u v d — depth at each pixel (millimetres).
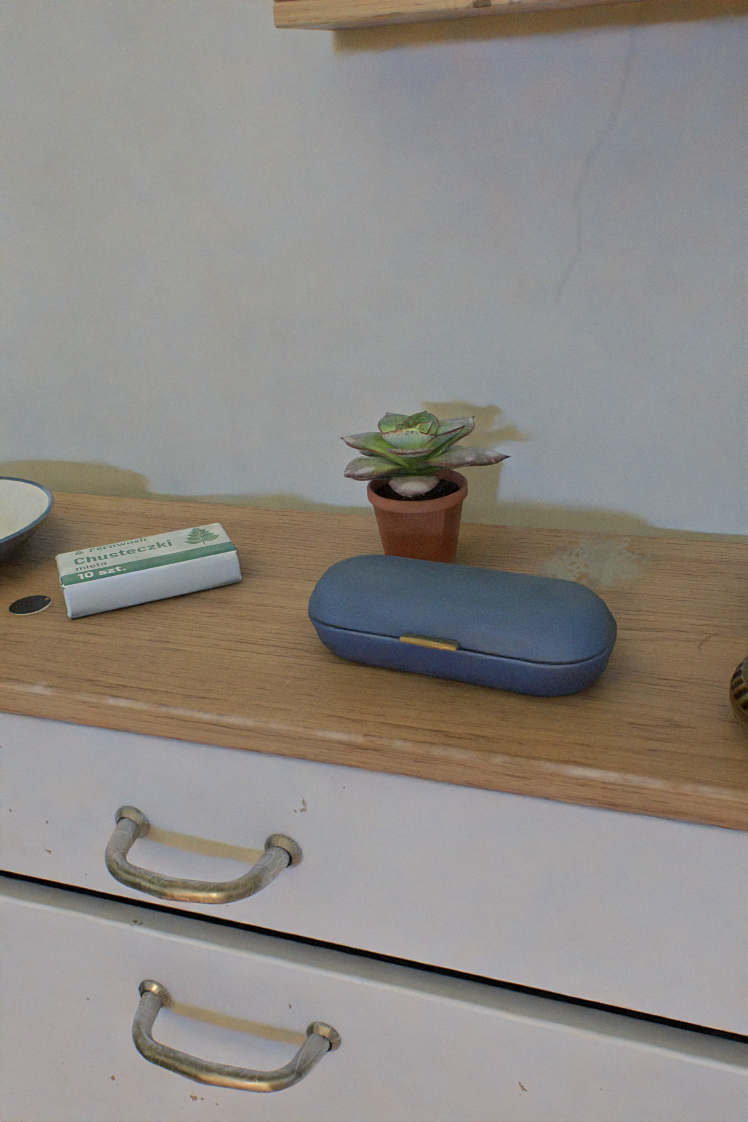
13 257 748
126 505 762
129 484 801
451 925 512
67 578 593
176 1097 658
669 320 614
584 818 457
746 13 536
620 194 594
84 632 584
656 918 467
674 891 457
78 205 712
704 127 565
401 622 502
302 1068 559
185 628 580
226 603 605
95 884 593
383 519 601
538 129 593
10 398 803
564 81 578
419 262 650
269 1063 610
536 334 644
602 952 487
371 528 692
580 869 470
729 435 631
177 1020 622
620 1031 513
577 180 598
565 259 619
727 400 623
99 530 721
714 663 510
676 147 574
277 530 700
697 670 505
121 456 792
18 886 637
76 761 553
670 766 438
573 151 592
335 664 533
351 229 655
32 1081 708
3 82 692
